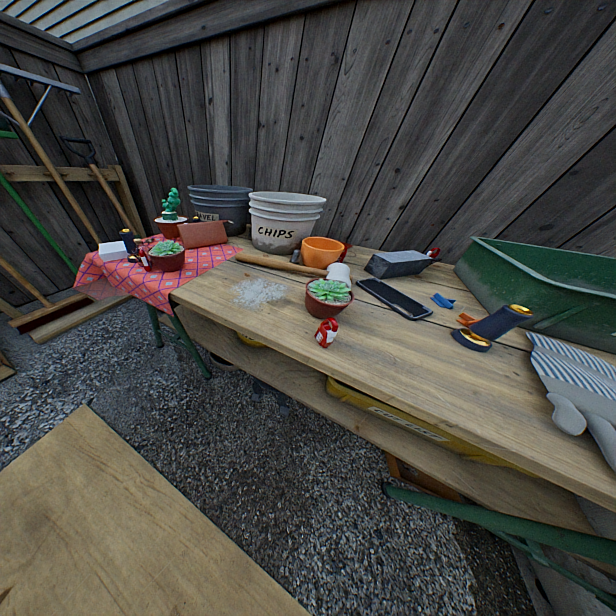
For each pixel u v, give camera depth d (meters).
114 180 1.176
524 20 0.385
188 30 0.652
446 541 0.484
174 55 0.733
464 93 0.467
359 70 0.527
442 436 0.413
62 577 0.411
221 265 0.519
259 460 0.599
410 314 0.378
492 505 0.399
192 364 0.877
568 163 0.451
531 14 0.379
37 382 0.768
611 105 0.390
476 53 0.430
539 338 0.323
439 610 0.406
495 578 0.445
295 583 0.421
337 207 0.765
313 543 0.470
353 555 0.458
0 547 0.438
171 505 0.507
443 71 0.464
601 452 0.194
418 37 0.454
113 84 0.937
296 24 0.536
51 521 0.473
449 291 0.468
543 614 0.410
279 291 0.421
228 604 0.396
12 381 0.765
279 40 0.570
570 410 0.208
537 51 0.396
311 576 0.430
